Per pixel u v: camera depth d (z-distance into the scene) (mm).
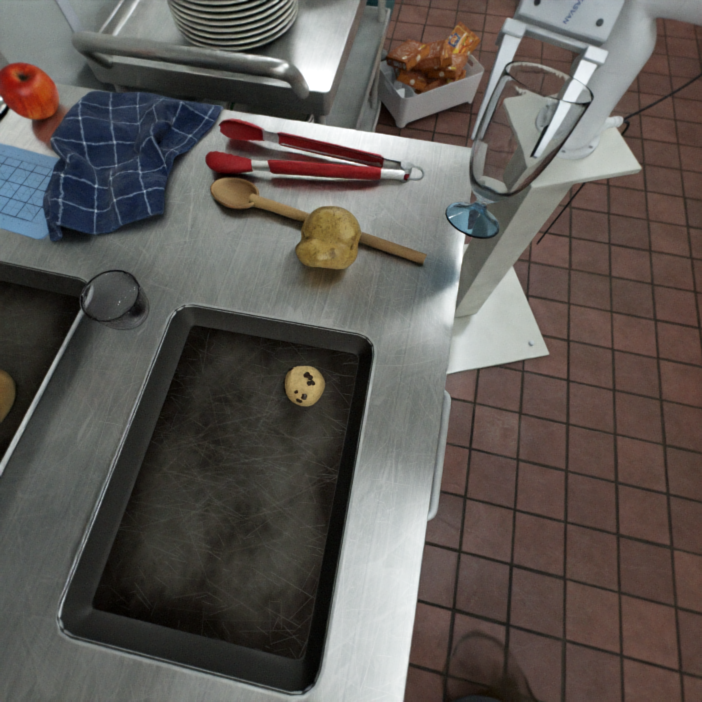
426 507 399
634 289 1492
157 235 529
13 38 669
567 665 1071
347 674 350
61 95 634
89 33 660
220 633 361
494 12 2126
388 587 374
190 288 498
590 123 701
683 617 1107
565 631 1100
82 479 415
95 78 850
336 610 368
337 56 778
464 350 1400
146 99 620
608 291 1491
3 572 384
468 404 1340
